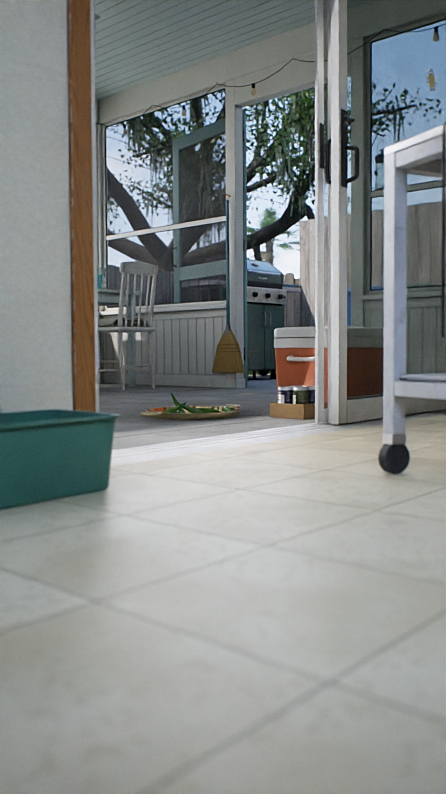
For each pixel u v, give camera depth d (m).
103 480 1.452
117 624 0.743
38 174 1.631
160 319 5.958
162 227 5.938
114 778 0.472
